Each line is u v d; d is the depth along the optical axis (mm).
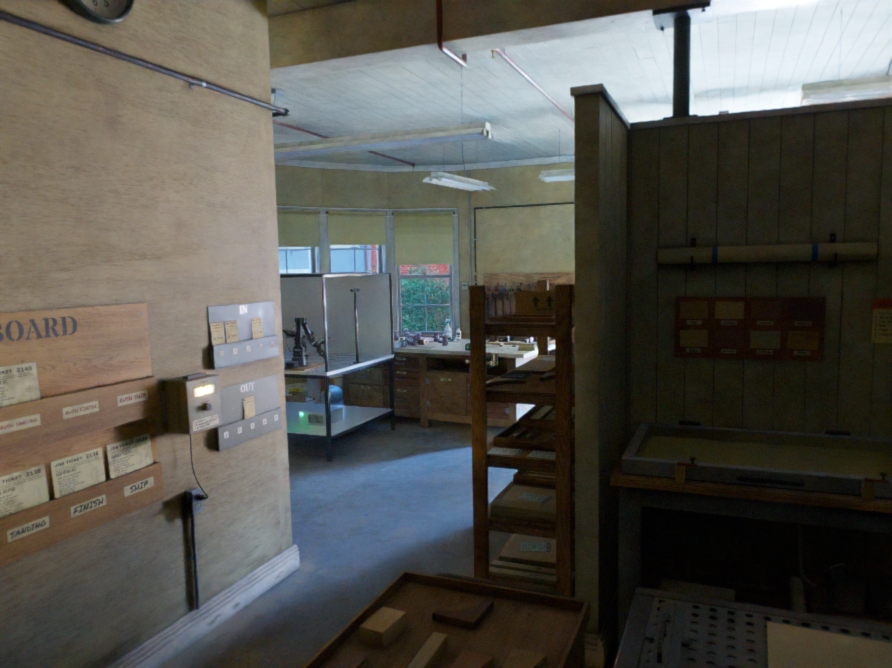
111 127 2675
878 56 5033
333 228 9526
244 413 3439
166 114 2935
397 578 1972
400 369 7287
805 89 4102
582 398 2784
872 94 4050
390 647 1667
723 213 3245
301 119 6733
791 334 3175
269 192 3605
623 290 3356
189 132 3062
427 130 5099
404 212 9888
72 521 2489
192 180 3085
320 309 7387
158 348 2920
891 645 1440
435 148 8526
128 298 2768
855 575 2804
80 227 2556
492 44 3660
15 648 2353
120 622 2764
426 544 4172
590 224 2698
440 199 9966
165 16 2919
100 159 2631
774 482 2512
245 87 3410
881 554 3145
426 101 6108
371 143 5163
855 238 3050
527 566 3224
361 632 1683
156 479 2855
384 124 7043
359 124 7023
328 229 9558
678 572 3162
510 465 3029
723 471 2621
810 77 5574
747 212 3215
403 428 7208
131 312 2769
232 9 3309
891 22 4312
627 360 3488
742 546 3372
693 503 2675
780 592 3027
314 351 7475
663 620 1385
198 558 3170
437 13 3524
